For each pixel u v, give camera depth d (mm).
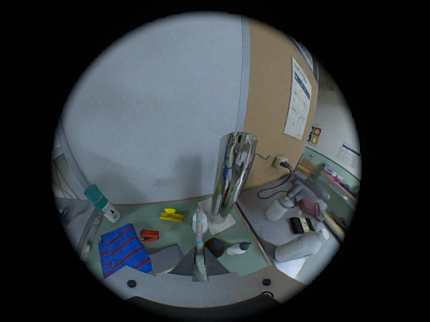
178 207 374
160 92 174
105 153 194
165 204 379
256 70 182
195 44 105
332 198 700
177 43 91
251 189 573
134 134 211
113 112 147
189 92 199
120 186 281
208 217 342
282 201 299
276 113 310
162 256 170
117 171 246
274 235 276
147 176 304
